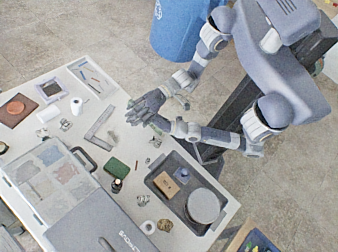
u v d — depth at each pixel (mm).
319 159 2214
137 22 2491
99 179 921
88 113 1044
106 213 697
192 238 903
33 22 2143
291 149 2187
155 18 2124
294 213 1880
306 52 802
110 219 692
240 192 1850
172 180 959
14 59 1913
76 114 1014
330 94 2725
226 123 1269
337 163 2246
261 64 788
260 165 2017
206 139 1003
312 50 791
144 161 1001
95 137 991
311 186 2045
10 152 887
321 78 2756
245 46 836
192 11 1845
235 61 2586
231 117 1222
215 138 1002
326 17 810
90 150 967
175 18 1947
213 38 949
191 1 1778
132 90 2058
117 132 1034
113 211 705
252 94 1059
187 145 1639
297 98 734
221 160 1652
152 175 977
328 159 2242
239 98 1144
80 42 2168
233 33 917
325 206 1984
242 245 845
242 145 1063
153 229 813
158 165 974
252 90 1055
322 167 2177
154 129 1078
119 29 2374
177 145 1078
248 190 1876
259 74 802
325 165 2198
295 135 2284
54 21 2211
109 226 683
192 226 920
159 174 986
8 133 918
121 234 681
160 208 926
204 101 2204
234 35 910
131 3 2614
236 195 1829
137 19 2513
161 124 938
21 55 1947
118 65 2151
